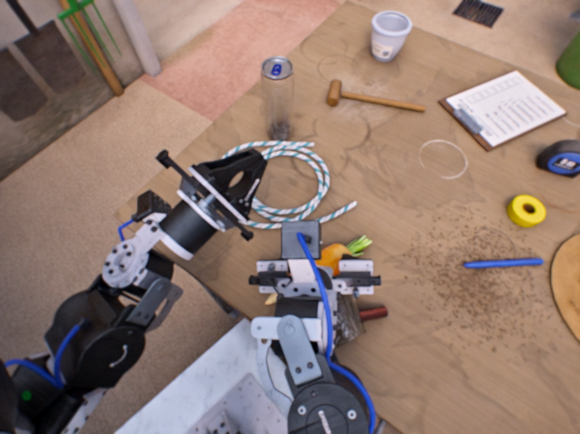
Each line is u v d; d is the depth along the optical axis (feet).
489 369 1.567
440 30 7.289
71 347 1.088
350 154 2.160
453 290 1.743
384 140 2.217
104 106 6.165
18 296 4.505
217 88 6.403
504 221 1.936
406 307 1.701
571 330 1.640
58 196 5.248
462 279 1.772
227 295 1.725
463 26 7.361
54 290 4.546
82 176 5.429
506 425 1.462
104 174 5.450
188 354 4.175
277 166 2.112
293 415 0.873
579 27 7.371
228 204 1.245
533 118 2.291
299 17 7.482
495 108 2.333
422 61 2.592
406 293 1.735
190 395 2.600
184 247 1.195
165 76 6.553
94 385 1.089
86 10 5.106
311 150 2.174
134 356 1.169
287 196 2.008
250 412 2.520
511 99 2.376
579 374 1.559
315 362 0.894
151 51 6.156
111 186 5.341
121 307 1.213
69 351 1.086
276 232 1.895
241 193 1.309
